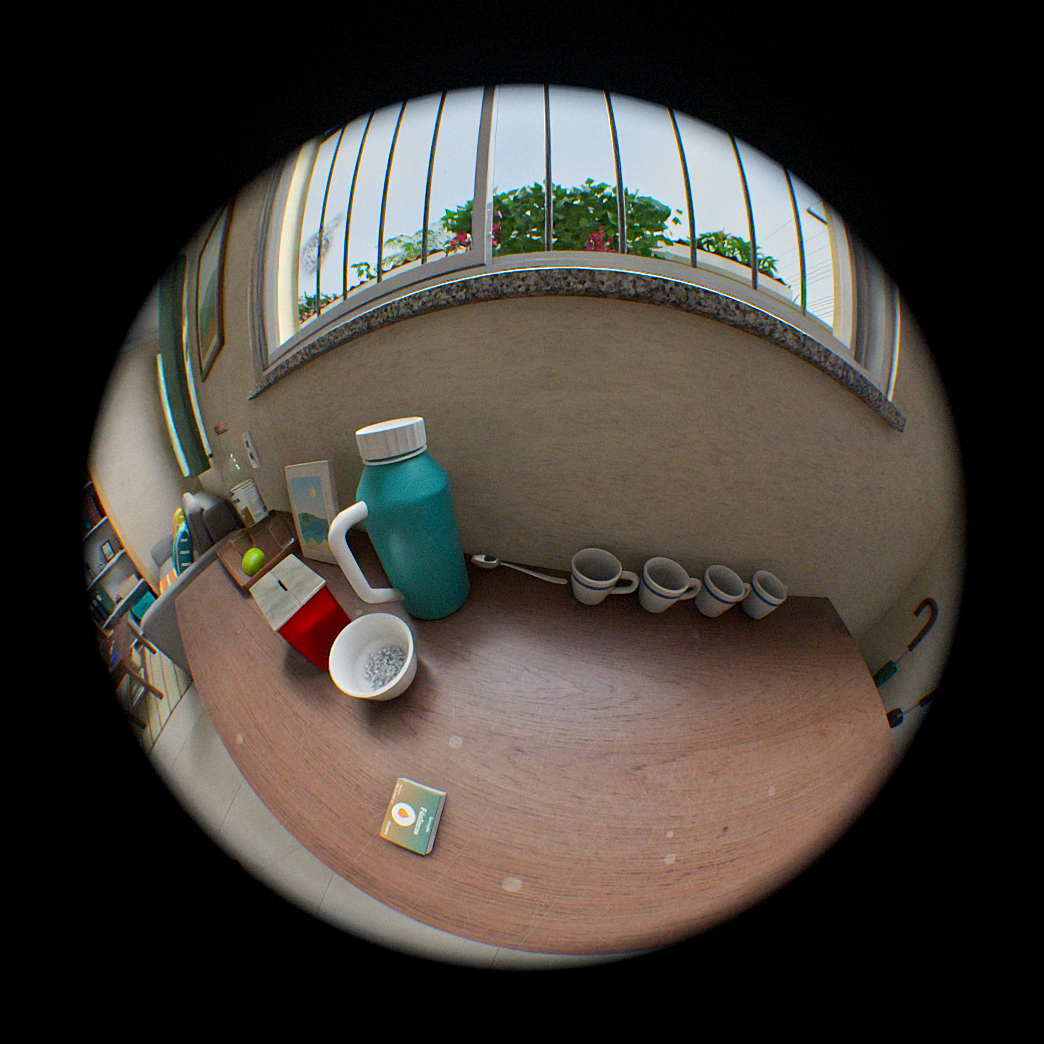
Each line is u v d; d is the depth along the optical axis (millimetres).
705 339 143
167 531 655
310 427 309
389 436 152
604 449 237
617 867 51
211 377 278
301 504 284
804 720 96
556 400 220
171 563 571
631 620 254
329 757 107
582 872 52
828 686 108
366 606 260
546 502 290
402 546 187
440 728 155
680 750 126
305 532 301
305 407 286
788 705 120
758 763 87
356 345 215
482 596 288
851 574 190
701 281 116
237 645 159
